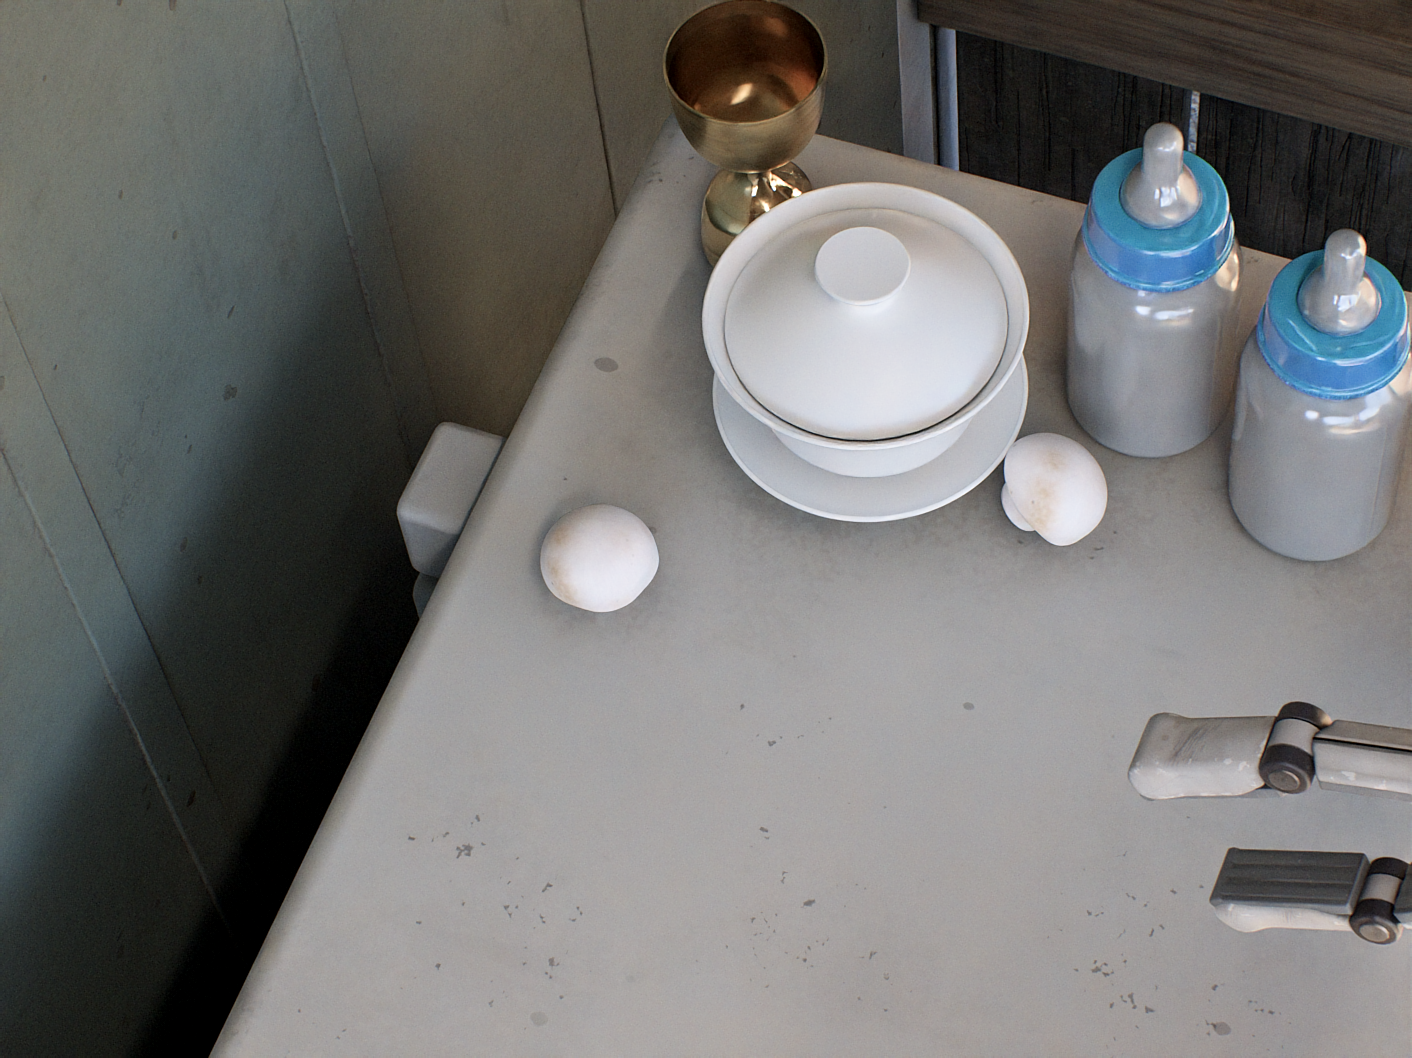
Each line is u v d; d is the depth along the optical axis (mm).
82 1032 1123
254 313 1098
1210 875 966
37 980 1075
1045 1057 940
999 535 1034
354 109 1125
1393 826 970
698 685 1014
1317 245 1940
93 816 1084
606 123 1387
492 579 1040
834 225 1015
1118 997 948
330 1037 961
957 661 1011
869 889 973
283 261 1109
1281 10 1723
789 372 990
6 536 968
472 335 1308
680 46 1037
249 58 1036
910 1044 946
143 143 982
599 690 1016
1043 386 1062
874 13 1768
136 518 1053
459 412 1319
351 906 983
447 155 1226
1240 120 1871
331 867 990
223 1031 968
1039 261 1088
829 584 1029
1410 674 996
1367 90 1746
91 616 1037
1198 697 998
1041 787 986
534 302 1369
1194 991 947
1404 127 1759
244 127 1048
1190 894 964
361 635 1282
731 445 1030
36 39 899
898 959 960
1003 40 1830
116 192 974
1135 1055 938
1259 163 1897
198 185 1027
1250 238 1960
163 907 1164
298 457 1170
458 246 1265
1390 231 1902
